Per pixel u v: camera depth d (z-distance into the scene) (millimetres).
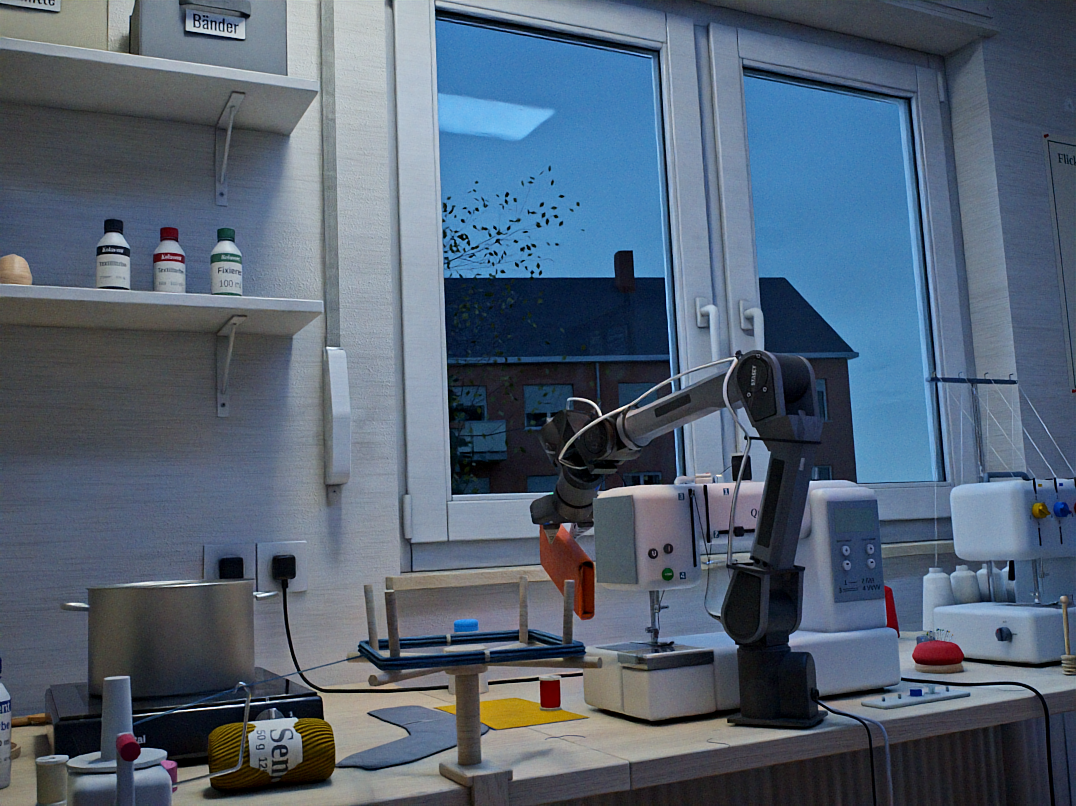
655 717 1284
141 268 1746
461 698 1065
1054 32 2868
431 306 2074
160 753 946
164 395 1736
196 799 1007
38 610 1614
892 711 1304
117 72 1599
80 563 1649
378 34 1986
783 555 1261
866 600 1468
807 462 1257
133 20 1720
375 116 1962
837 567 1452
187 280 1776
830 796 2067
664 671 1297
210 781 1039
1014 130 2740
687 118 2406
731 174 2440
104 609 1268
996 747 2277
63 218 1702
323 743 1049
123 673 1247
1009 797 2168
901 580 2374
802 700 1235
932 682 1501
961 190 2785
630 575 1351
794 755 1189
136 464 1704
